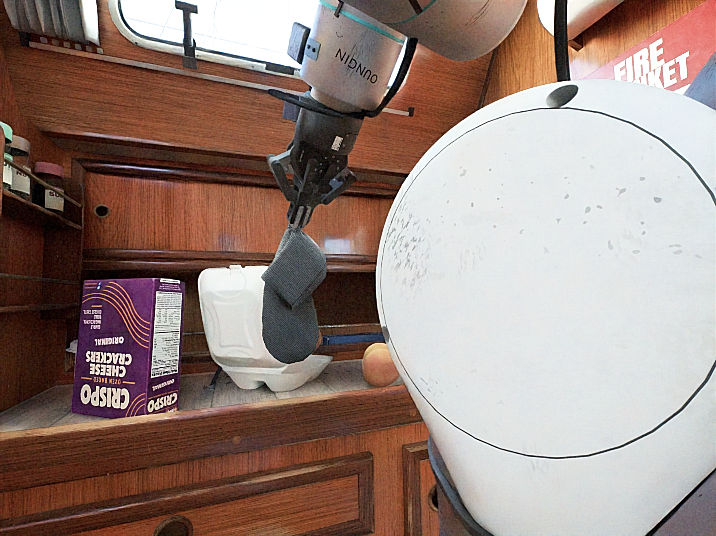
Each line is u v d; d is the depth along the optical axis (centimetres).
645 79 52.1
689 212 7.1
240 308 58.0
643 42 52.4
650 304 7.5
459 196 11.2
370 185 102.3
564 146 8.9
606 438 8.1
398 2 23.2
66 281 65.2
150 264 80.1
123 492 41.5
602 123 8.3
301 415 47.4
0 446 36.4
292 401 47.4
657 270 7.4
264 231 92.4
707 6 45.4
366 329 129.9
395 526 53.1
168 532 45.4
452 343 11.3
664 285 7.3
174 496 41.6
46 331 70.1
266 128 80.9
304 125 40.1
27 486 37.0
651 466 7.7
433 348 11.8
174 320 54.8
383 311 13.9
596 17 58.2
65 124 69.5
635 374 7.7
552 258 9.0
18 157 60.7
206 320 61.7
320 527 48.0
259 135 81.2
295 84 78.6
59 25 58.6
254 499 45.3
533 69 77.5
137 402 50.1
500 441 10.0
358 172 95.3
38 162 63.4
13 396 59.6
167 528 45.4
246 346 59.2
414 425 55.4
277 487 45.7
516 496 9.6
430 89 88.4
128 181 82.2
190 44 66.5
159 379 51.9
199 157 83.2
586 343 8.4
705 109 7.5
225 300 59.1
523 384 9.5
